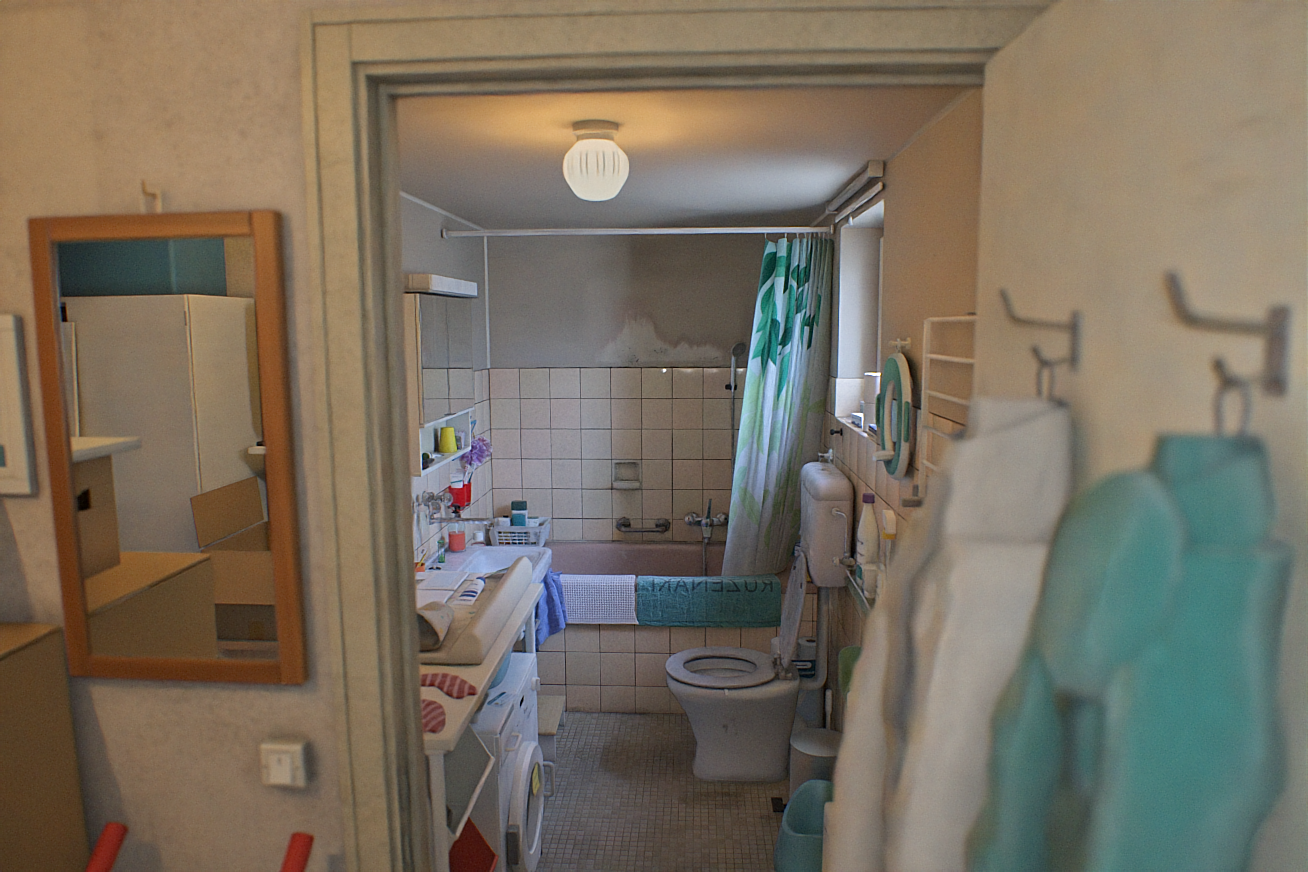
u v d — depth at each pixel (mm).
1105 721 485
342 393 1085
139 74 1058
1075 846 542
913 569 781
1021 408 756
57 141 1074
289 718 1161
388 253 1115
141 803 1192
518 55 1020
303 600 1131
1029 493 741
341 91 1036
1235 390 552
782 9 995
